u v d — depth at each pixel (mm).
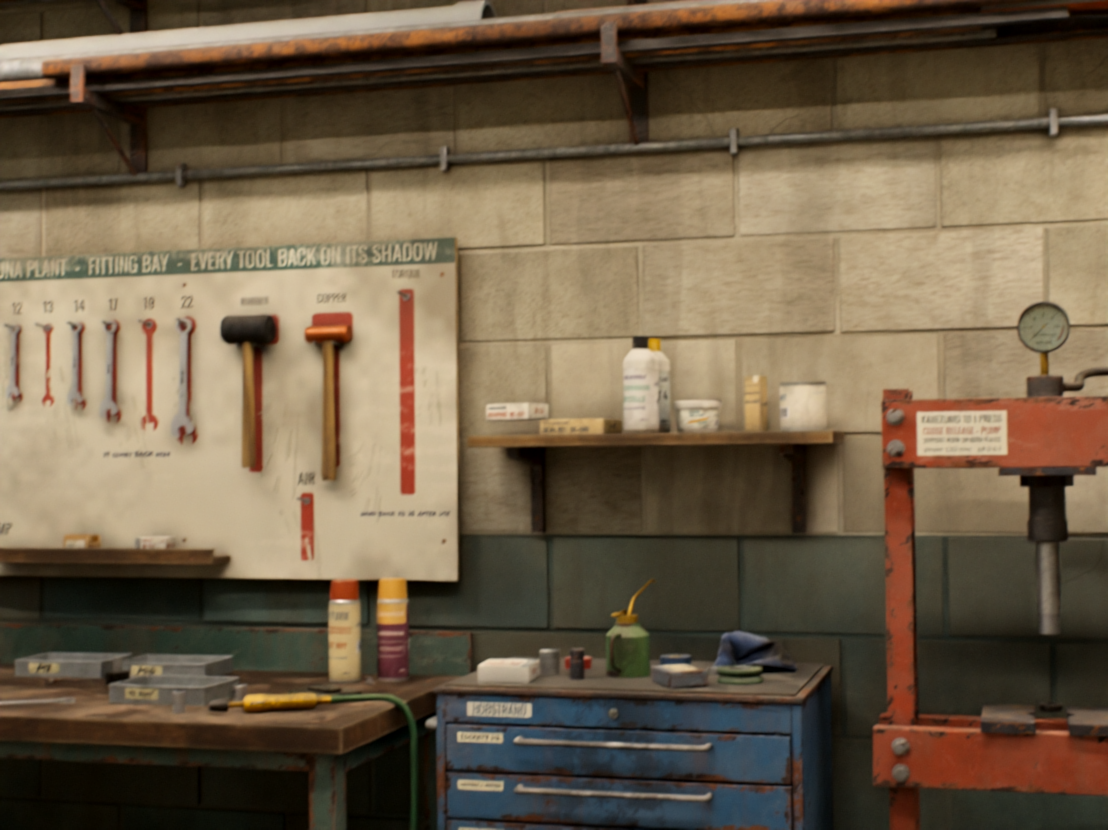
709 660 3371
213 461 3637
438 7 3477
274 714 2984
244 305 3629
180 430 3661
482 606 3503
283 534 3588
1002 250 3242
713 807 2871
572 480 3462
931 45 3208
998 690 3221
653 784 2900
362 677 3484
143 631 3696
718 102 3400
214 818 3654
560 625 3457
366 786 3560
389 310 3539
